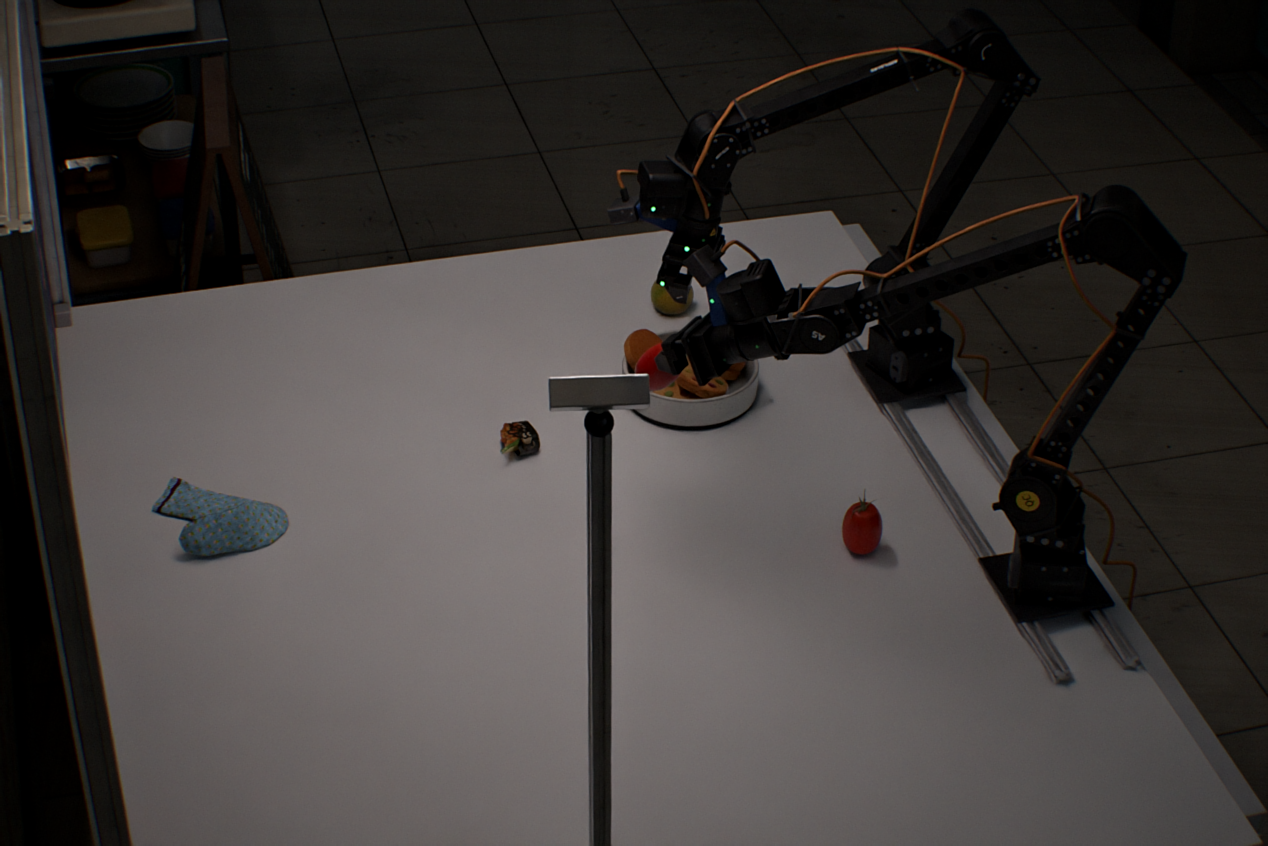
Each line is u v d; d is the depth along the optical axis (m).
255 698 2.863
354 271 3.741
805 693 2.880
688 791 2.730
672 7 6.480
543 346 3.553
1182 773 2.752
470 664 2.923
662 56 6.205
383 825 2.677
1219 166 5.714
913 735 2.814
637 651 2.947
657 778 2.749
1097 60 6.226
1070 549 2.951
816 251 3.803
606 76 6.099
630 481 3.258
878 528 3.089
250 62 6.174
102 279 4.658
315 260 5.285
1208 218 5.486
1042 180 5.635
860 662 2.930
